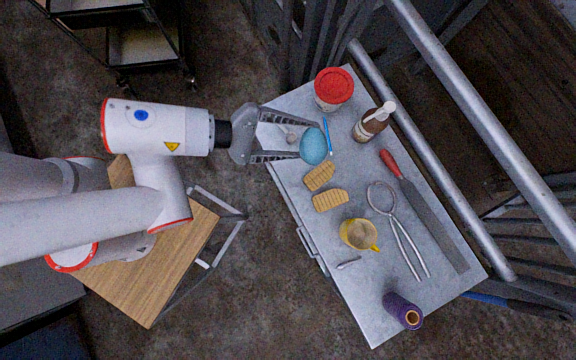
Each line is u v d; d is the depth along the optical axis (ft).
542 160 3.870
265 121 1.265
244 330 4.433
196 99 5.283
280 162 2.394
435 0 3.508
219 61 5.456
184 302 4.520
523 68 3.520
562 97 3.279
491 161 5.031
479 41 3.876
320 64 3.458
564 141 3.491
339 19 2.852
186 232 2.267
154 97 5.290
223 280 4.592
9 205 0.869
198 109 1.159
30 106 5.248
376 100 2.732
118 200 1.098
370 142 2.434
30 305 3.476
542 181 1.564
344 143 2.432
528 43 3.333
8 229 0.823
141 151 1.081
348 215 2.299
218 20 5.655
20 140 5.104
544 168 3.899
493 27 3.614
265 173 4.978
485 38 3.779
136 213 1.137
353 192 2.340
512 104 3.877
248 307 4.505
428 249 2.242
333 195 2.255
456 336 4.418
